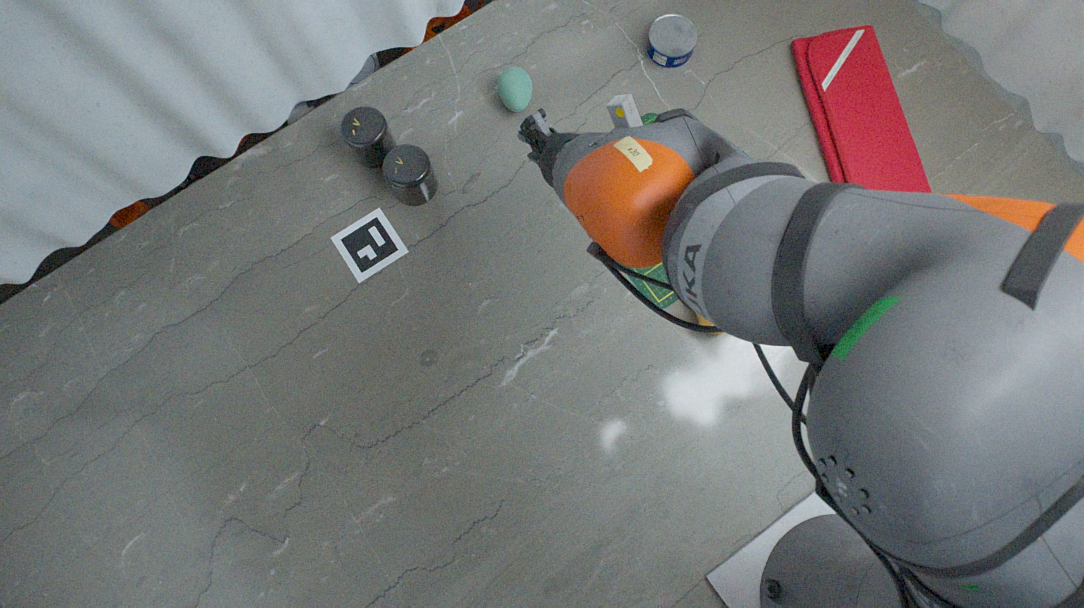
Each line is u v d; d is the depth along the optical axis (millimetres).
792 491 1001
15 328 1074
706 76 1176
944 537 335
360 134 1063
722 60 1184
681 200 537
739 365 1049
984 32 1148
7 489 1011
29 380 1053
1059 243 337
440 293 1082
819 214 445
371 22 1120
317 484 1010
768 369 682
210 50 939
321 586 973
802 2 1213
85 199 1056
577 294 1080
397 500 1003
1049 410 306
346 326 1070
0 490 1010
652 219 626
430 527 993
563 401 1037
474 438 1025
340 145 1149
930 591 460
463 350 1059
